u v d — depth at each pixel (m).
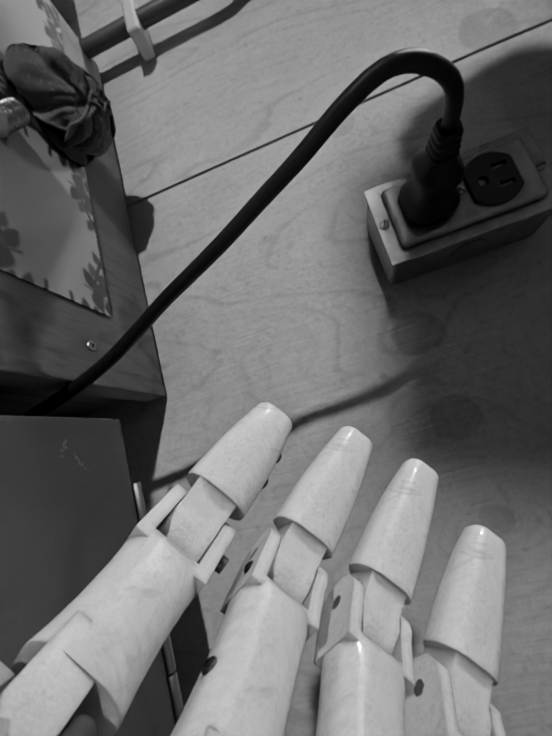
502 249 0.255
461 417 0.243
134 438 0.294
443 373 0.250
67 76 0.231
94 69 0.357
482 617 0.075
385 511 0.086
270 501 0.262
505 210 0.212
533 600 0.217
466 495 0.234
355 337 0.268
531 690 0.210
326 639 0.068
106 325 0.242
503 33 0.282
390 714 0.055
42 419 0.162
